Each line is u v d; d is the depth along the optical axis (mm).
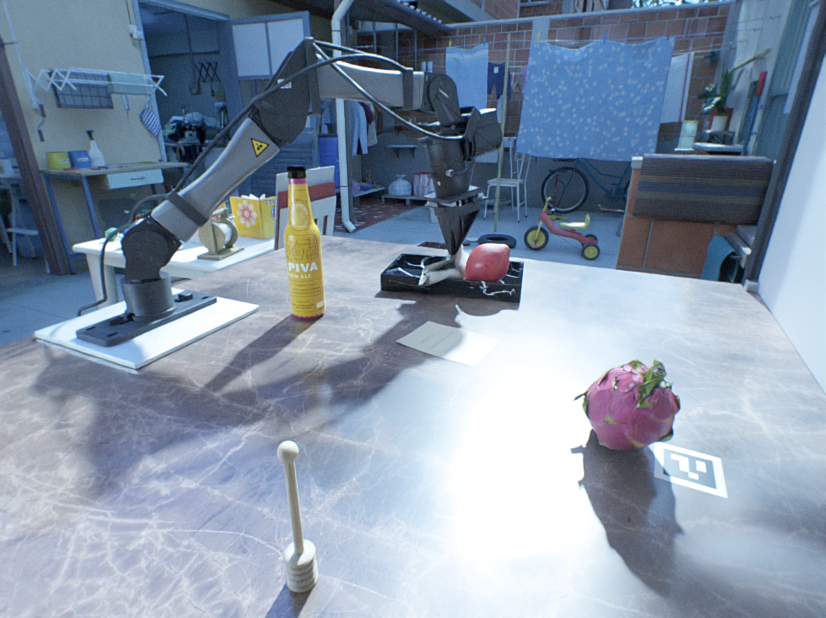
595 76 4198
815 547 333
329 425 467
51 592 301
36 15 3208
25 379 550
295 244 671
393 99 703
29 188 3401
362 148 6294
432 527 349
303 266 683
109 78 3410
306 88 642
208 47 7678
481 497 377
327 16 6001
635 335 664
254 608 291
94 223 3316
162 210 631
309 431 458
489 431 458
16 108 3180
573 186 6218
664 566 319
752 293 827
